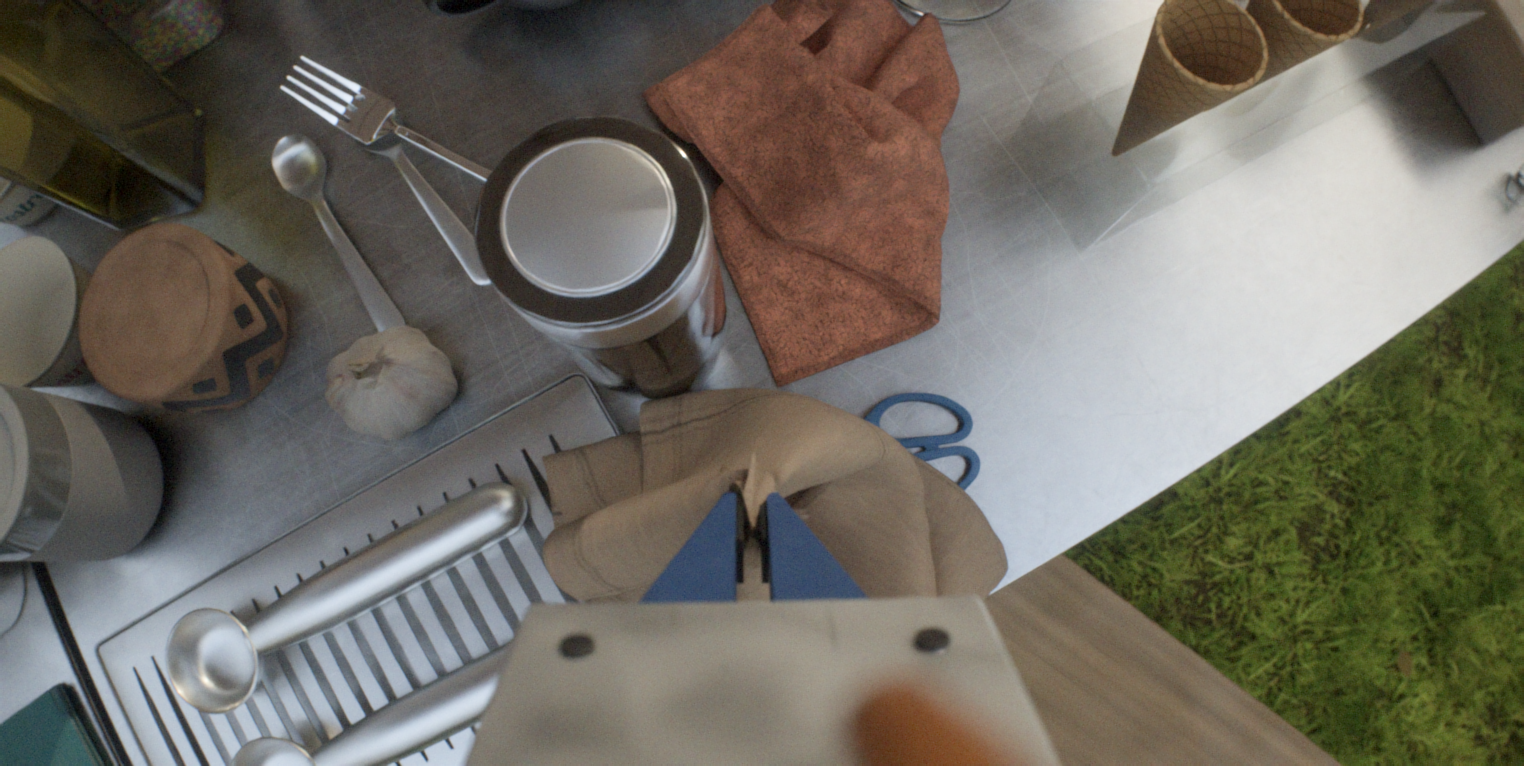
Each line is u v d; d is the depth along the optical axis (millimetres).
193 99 468
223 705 380
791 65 410
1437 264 444
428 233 453
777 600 205
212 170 461
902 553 384
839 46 435
